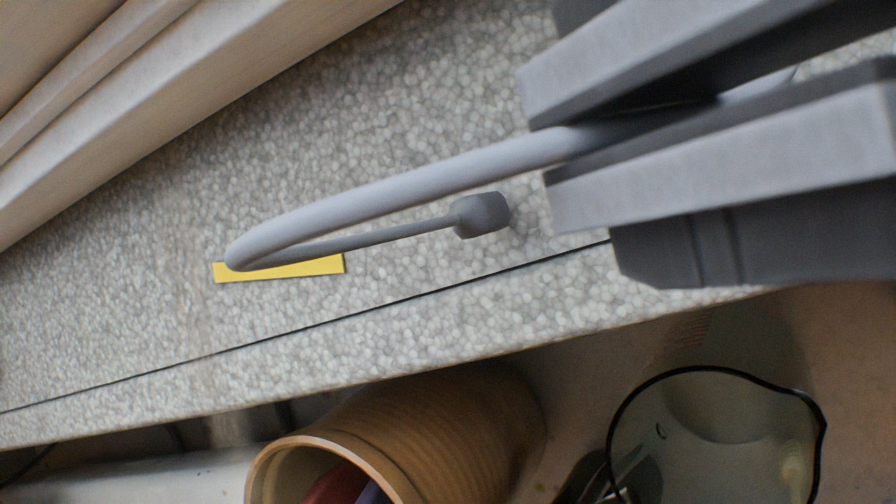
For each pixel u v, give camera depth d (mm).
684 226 53
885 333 320
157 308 312
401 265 237
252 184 268
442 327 233
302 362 269
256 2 195
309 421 533
